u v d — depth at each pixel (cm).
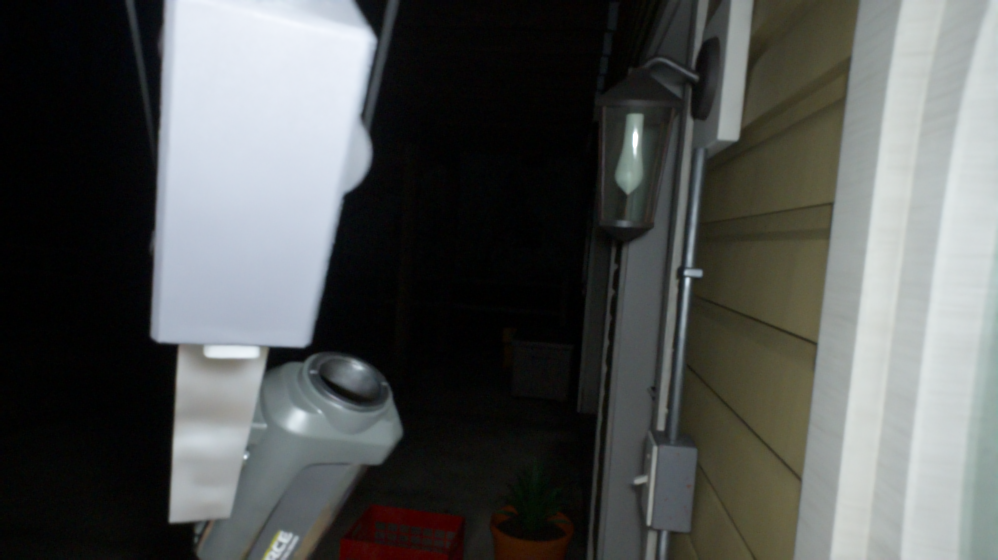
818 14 54.4
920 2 38.3
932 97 37.5
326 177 12.1
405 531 306.2
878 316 39.9
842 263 43.4
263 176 11.7
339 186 12.4
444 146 678.7
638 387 211.8
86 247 730.5
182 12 9.7
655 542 113.3
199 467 20.8
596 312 532.8
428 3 326.8
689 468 83.2
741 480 65.0
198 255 12.3
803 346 55.8
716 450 75.7
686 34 157.4
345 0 12.3
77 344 694.2
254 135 11.2
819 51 52.8
